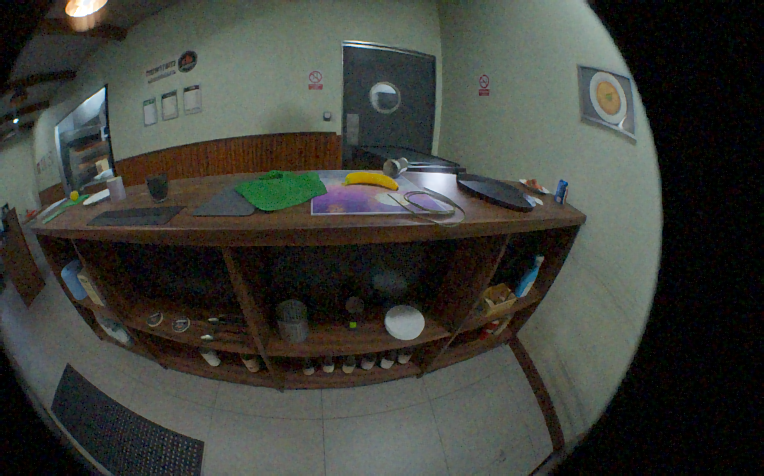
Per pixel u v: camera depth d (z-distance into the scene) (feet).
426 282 2.687
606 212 0.986
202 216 1.475
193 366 2.859
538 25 1.138
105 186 6.695
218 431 2.022
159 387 2.451
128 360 2.702
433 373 3.033
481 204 1.679
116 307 2.074
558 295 1.997
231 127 6.293
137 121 5.708
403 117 6.405
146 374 2.595
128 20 3.033
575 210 1.632
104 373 2.073
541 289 2.420
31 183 4.833
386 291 2.710
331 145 6.705
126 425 1.294
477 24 2.932
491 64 3.176
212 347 2.209
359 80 5.846
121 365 2.501
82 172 8.001
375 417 2.434
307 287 2.608
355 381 2.864
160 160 6.521
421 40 4.970
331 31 4.960
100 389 1.653
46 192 6.060
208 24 4.437
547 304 2.242
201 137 6.349
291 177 2.010
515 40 2.036
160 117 5.810
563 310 1.770
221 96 5.777
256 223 1.369
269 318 2.562
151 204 1.755
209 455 1.531
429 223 1.353
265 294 2.466
